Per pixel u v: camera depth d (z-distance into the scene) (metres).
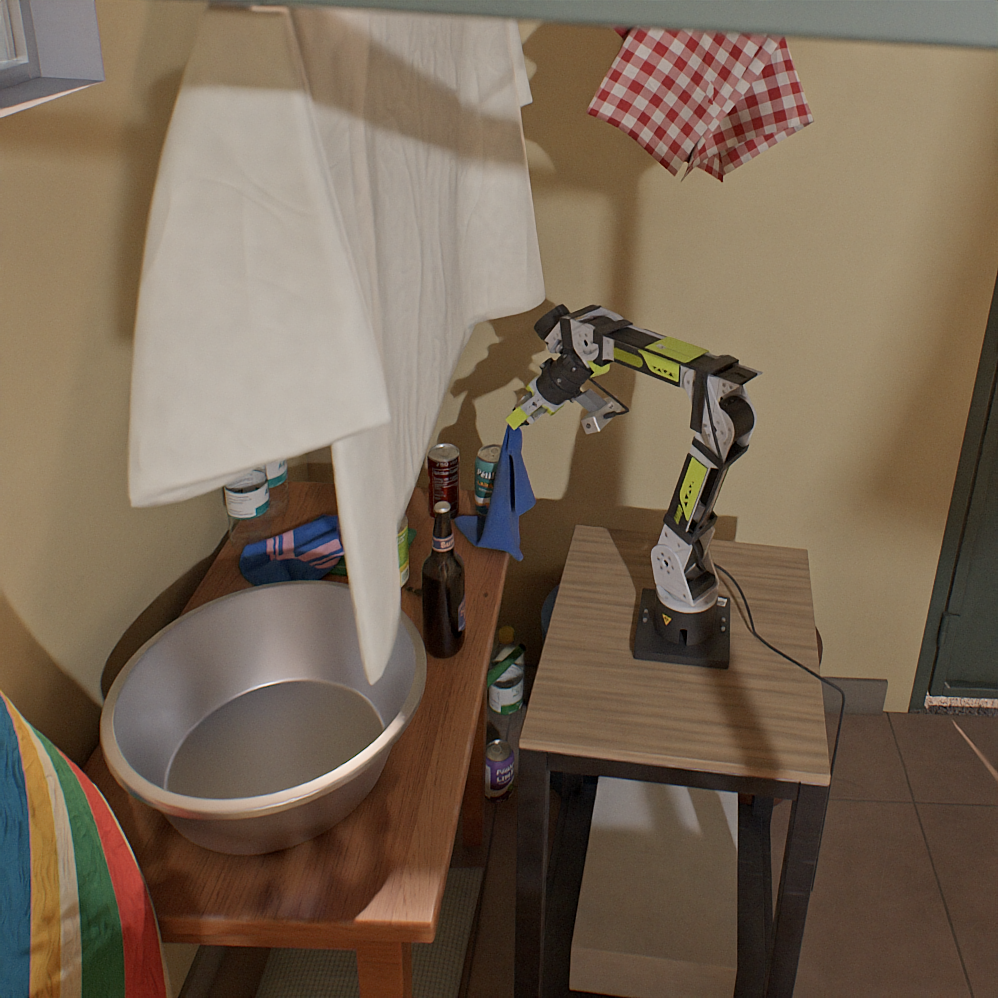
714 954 1.545
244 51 0.343
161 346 0.371
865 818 2.081
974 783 2.182
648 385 2.040
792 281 1.958
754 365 2.025
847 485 2.131
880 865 1.981
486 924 1.819
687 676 1.422
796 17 0.189
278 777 1.183
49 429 1.128
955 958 1.815
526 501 1.642
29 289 1.075
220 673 1.277
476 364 2.019
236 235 0.366
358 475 0.452
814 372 2.032
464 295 0.839
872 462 2.111
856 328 1.997
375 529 0.472
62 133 1.121
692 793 1.819
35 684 1.128
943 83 1.819
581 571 1.625
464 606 1.375
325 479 2.115
